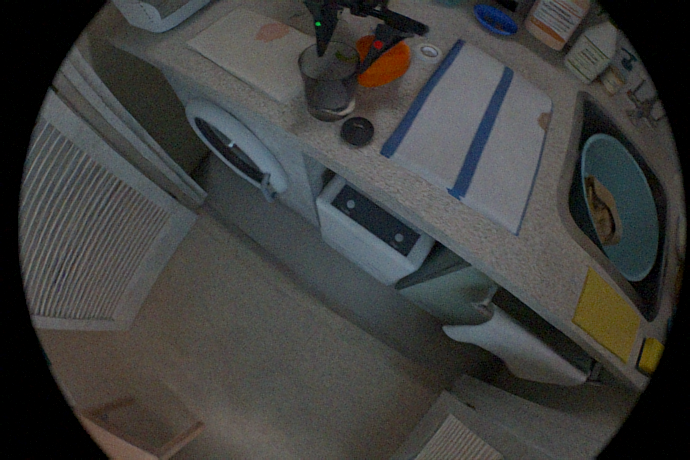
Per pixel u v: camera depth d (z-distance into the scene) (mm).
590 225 421
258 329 1173
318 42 338
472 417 788
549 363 418
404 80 432
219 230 1271
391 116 412
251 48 430
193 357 1118
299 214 1305
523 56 479
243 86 419
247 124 687
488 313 439
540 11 433
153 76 781
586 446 326
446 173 384
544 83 462
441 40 467
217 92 419
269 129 432
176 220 1123
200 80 422
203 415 1047
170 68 441
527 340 422
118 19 484
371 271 1151
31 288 461
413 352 1172
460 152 395
